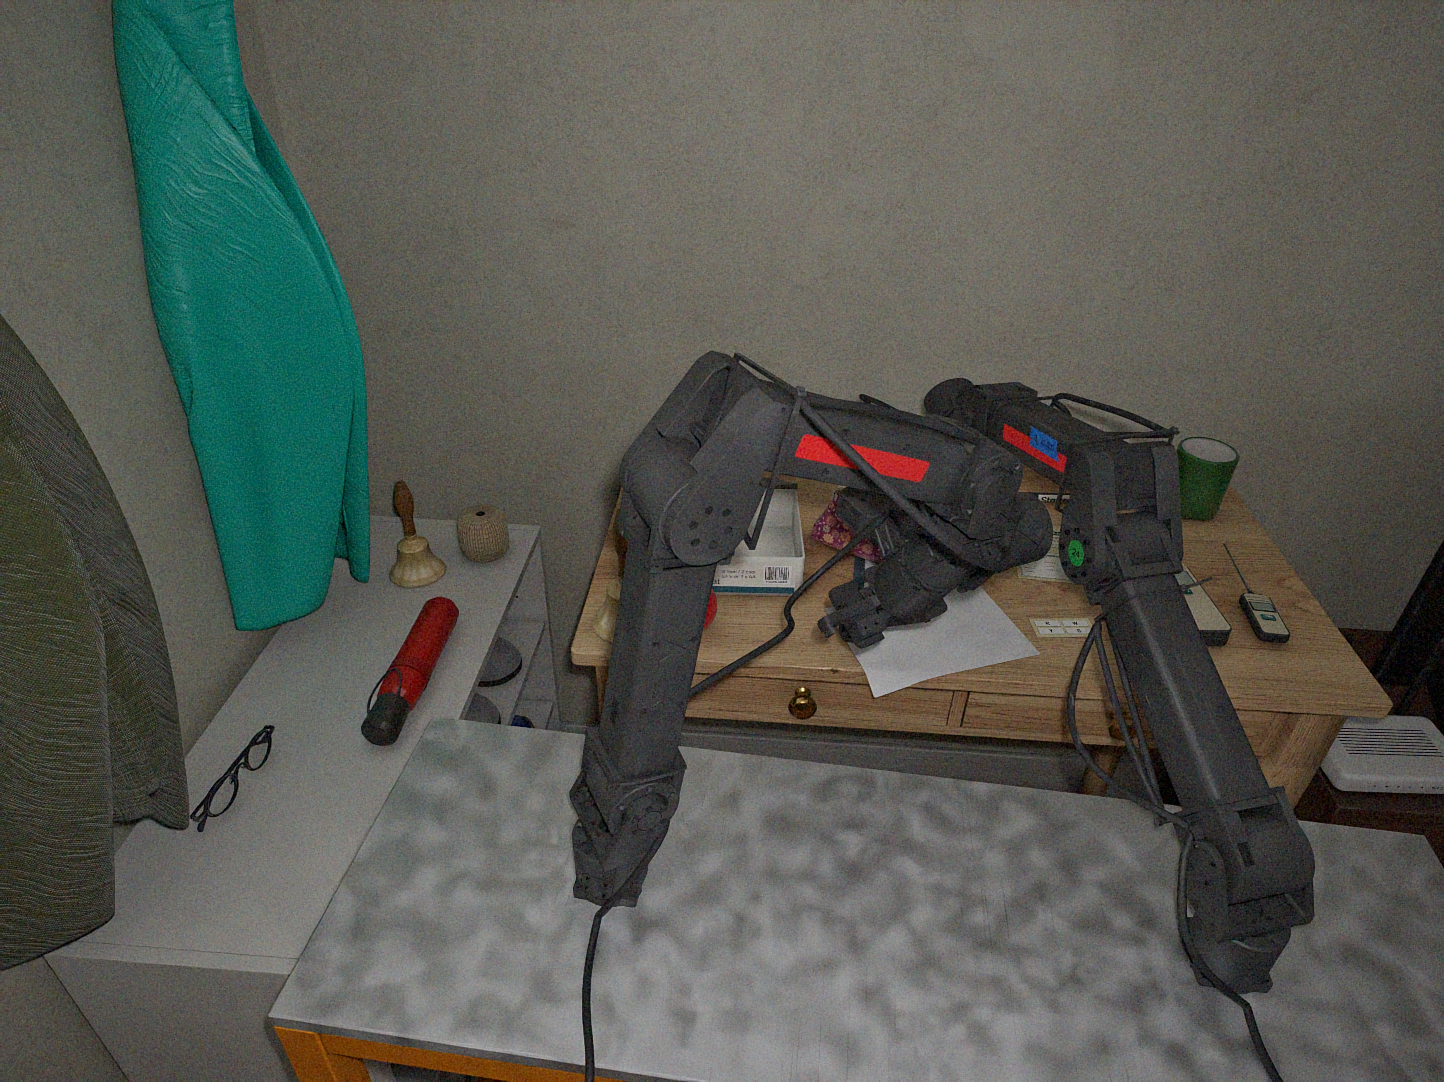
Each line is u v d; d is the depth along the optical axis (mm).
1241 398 1372
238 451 1090
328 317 1055
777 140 1215
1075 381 1375
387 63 1195
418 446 1516
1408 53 1112
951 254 1283
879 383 1398
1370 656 1512
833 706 1125
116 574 754
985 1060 669
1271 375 1349
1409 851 830
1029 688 1037
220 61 933
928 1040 680
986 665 1051
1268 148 1180
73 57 879
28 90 830
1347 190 1202
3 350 647
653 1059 663
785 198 1256
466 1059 683
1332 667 1065
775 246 1293
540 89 1200
